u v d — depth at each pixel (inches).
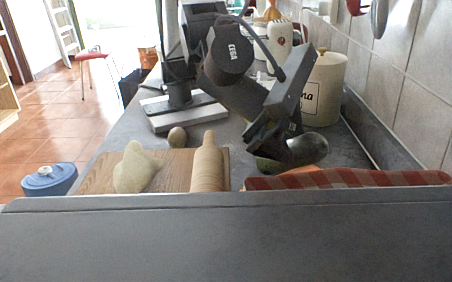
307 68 17.10
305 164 20.68
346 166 24.90
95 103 131.32
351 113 29.76
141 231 6.79
